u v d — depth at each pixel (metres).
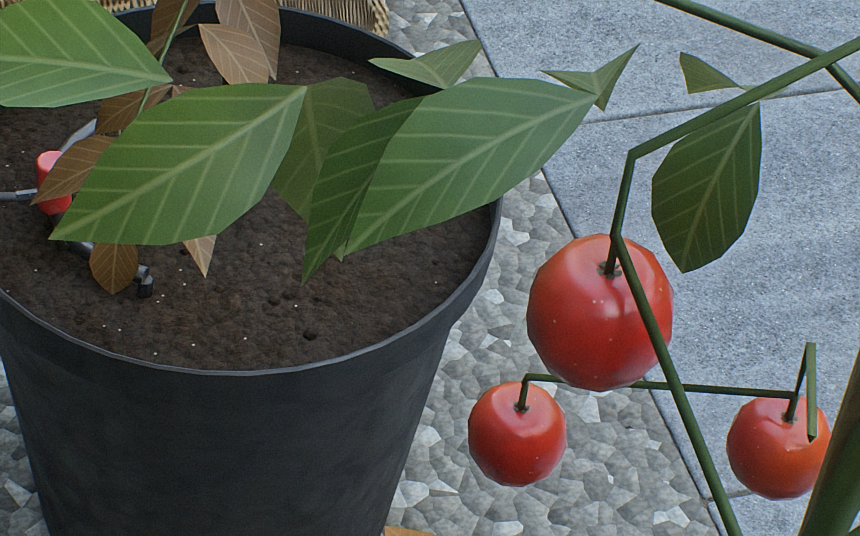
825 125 1.697
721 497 0.393
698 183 0.445
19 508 1.365
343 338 1.149
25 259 1.169
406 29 1.737
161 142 0.474
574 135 1.662
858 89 0.429
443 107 0.451
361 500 1.263
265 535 1.234
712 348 1.515
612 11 1.774
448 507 1.396
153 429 1.149
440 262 1.196
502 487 1.412
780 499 0.624
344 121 0.515
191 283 1.166
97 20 0.504
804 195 1.637
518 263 1.560
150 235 0.480
